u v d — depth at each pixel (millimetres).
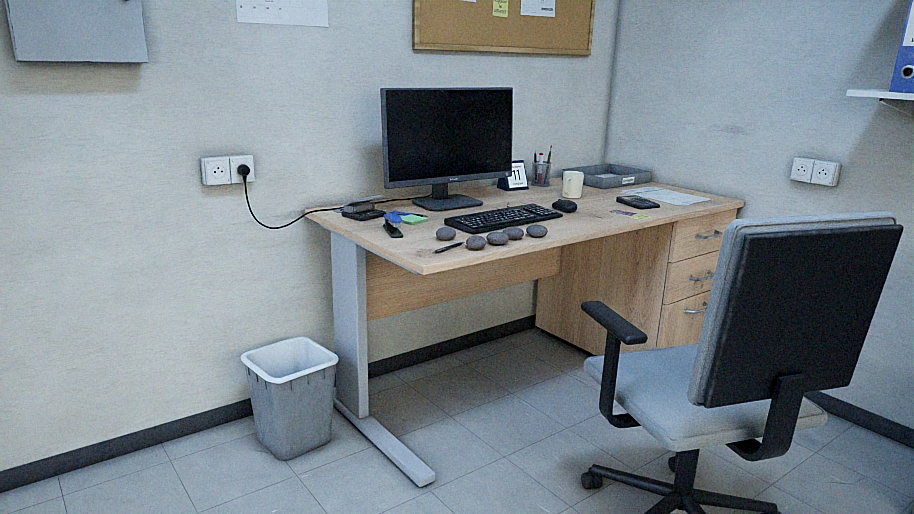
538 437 2219
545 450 2146
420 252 1760
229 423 2245
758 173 2495
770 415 1398
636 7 2809
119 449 2040
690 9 2607
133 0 1663
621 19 2882
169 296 2010
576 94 2869
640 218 2209
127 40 1679
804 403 1582
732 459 2127
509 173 2413
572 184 2472
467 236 1929
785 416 1401
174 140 1896
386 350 2600
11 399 1815
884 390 2260
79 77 1708
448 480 1980
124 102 1789
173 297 2018
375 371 2590
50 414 1889
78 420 1942
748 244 1206
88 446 1978
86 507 1815
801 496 1953
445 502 1882
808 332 1352
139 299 1957
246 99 1991
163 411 2098
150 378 2043
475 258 1746
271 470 2001
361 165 2301
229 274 2110
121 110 1790
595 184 2709
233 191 2044
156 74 1819
